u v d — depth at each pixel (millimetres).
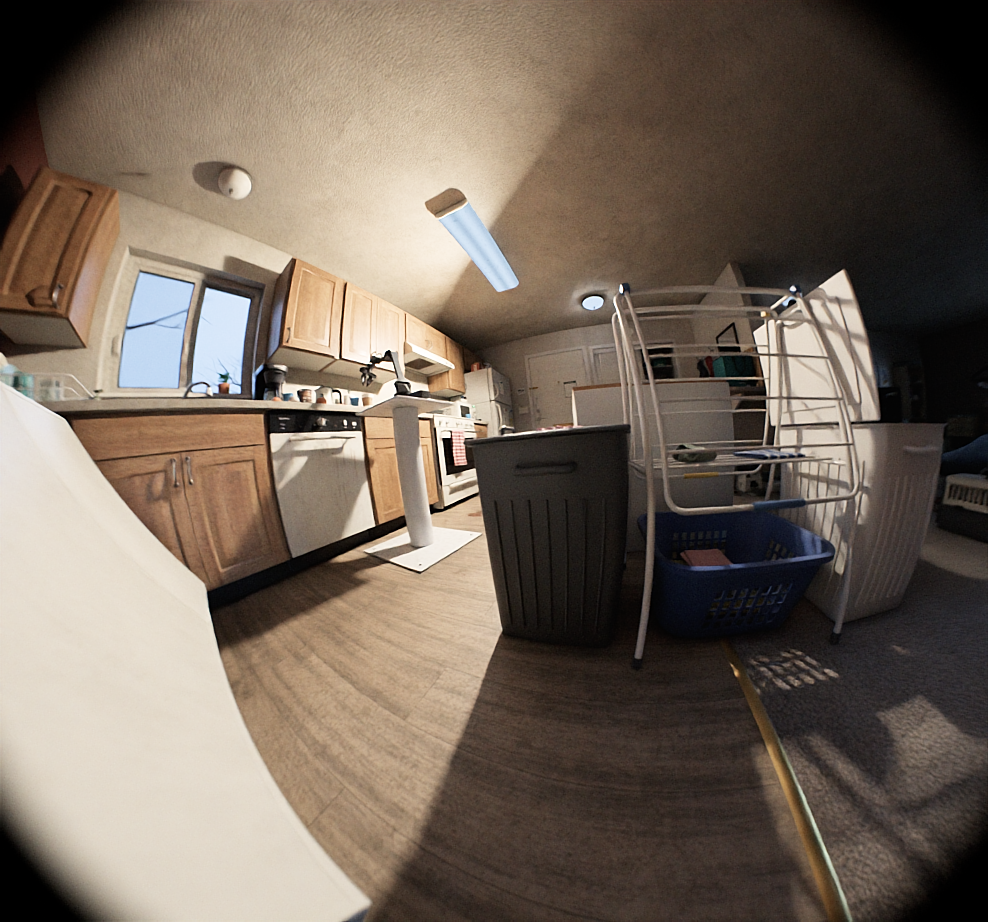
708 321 2146
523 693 400
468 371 3367
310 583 880
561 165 787
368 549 1298
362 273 1625
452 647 563
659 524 747
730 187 581
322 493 1121
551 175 872
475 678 453
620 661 438
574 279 2125
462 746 277
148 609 136
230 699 157
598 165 749
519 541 531
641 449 925
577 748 253
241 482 709
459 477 2407
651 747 215
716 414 791
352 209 920
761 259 1088
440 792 186
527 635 571
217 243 561
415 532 1299
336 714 307
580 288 2296
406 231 1274
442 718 340
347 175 655
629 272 1893
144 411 319
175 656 126
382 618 686
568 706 349
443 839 111
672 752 191
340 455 1243
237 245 687
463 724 327
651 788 147
